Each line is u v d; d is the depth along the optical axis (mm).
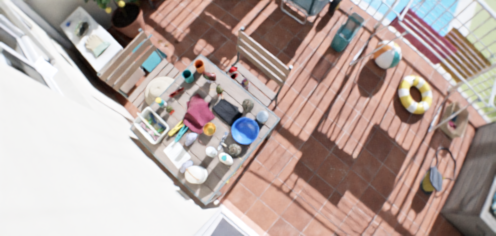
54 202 413
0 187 297
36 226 315
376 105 2354
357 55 2478
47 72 962
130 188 840
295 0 2368
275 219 2049
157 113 1525
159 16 2568
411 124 2311
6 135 415
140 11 2249
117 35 2497
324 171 2171
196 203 1434
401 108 2355
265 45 2492
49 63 965
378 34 2587
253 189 2115
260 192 2110
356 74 2438
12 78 627
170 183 1371
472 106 2297
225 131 1508
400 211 2074
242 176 2143
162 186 1194
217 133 1503
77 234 398
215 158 1462
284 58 2458
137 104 1818
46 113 703
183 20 2556
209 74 1489
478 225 1616
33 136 527
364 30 2592
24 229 284
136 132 1488
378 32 2595
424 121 2324
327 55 2484
